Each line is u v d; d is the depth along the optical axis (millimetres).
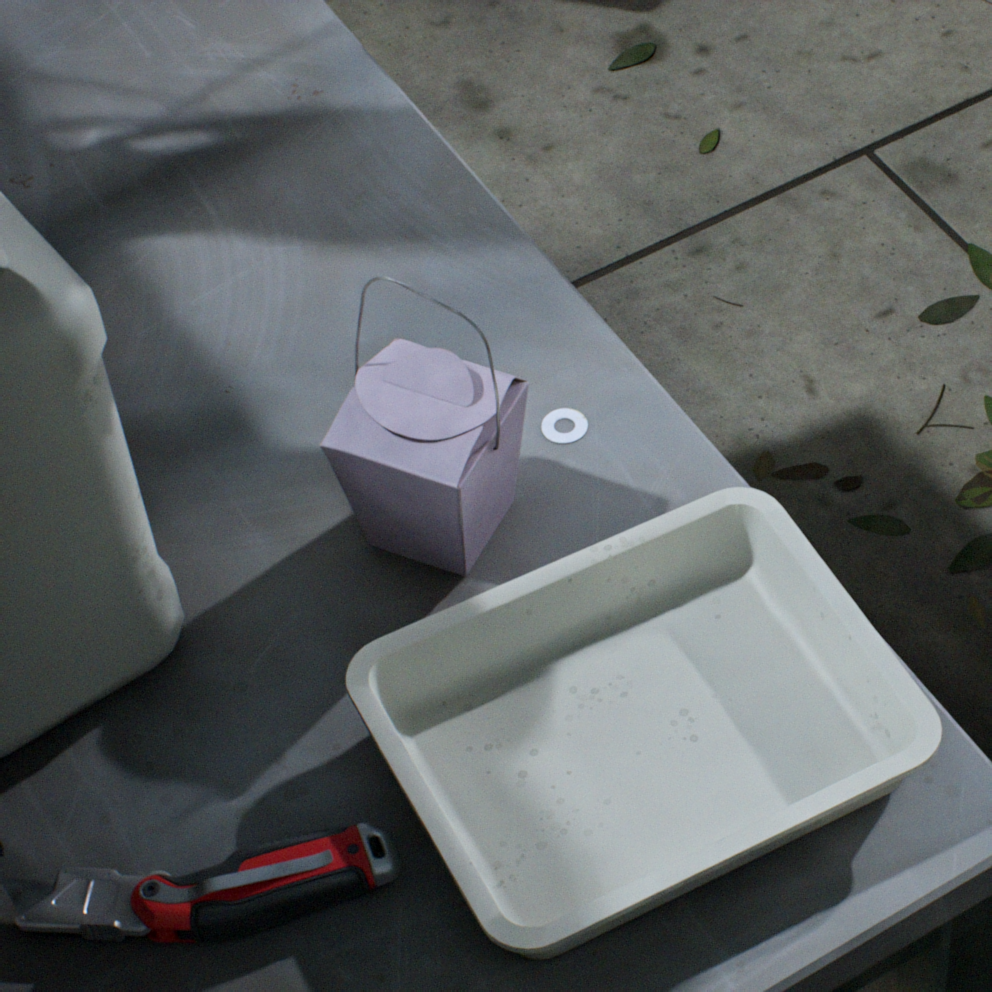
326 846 1076
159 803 1114
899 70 2719
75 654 1114
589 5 2793
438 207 1358
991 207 2581
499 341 1294
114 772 1125
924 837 1100
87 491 1060
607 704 1142
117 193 1366
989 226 2563
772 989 1054
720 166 2623
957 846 1097
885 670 1111
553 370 1280
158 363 1285
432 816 1063
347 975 1058
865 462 2360
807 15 2779
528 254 1334
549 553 1204
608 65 2727
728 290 2506
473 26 2771
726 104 2685
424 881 1087
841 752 1124
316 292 1317
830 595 1138
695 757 1123
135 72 1431
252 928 1063
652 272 2523
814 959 1062
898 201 2588
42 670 1107
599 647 1163
